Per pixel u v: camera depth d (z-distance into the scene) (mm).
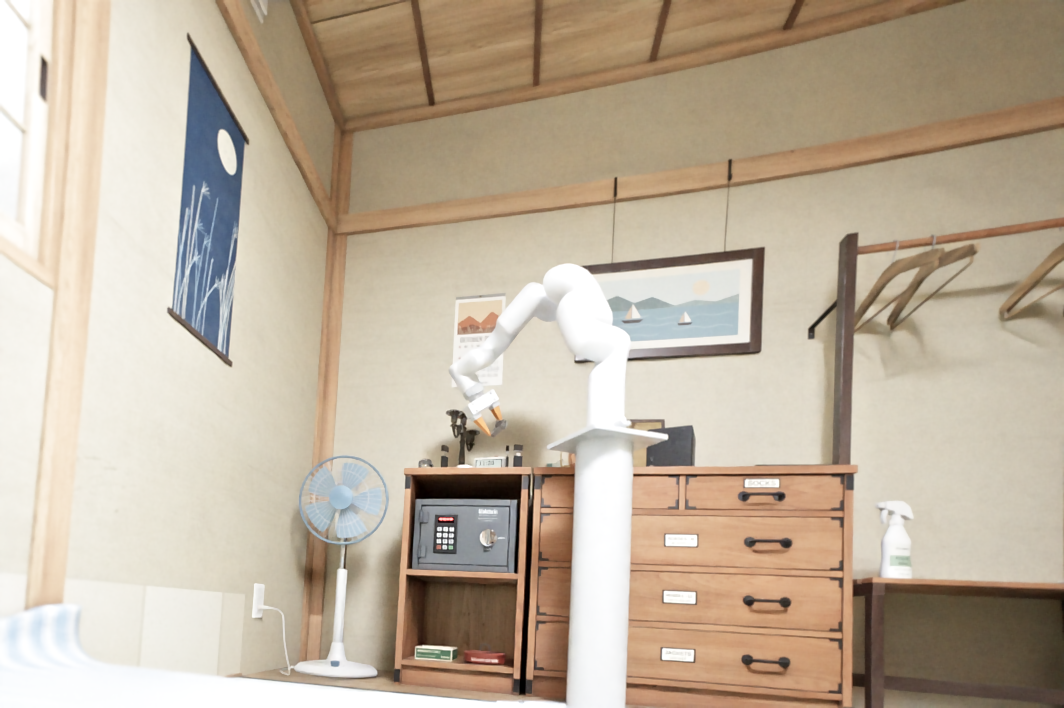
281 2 2062
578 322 1509
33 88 1113
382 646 2449
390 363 2532
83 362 1207
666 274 2246
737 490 1753
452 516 1994
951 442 1981
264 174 1978
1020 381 1949
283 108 2048
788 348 2128
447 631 2356
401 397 2508
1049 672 1875
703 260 2206
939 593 1879
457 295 2475
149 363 1432
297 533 2397
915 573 1978
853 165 2114
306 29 2216
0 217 1046
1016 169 2001
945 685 1743
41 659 1072
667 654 1769
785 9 2127
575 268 1643
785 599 1697
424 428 2470
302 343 2360
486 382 2410
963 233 1820
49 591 1147
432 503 2021
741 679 1713
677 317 2224
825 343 2098
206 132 1631
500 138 2475
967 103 2052
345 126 2636
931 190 2055
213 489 1749
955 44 2076
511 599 2299
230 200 1768
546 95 2424
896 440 2020
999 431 1952
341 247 2622
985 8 2064
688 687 1748
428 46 2288
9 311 1048
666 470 1799
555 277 1675
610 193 2314
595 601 1460
